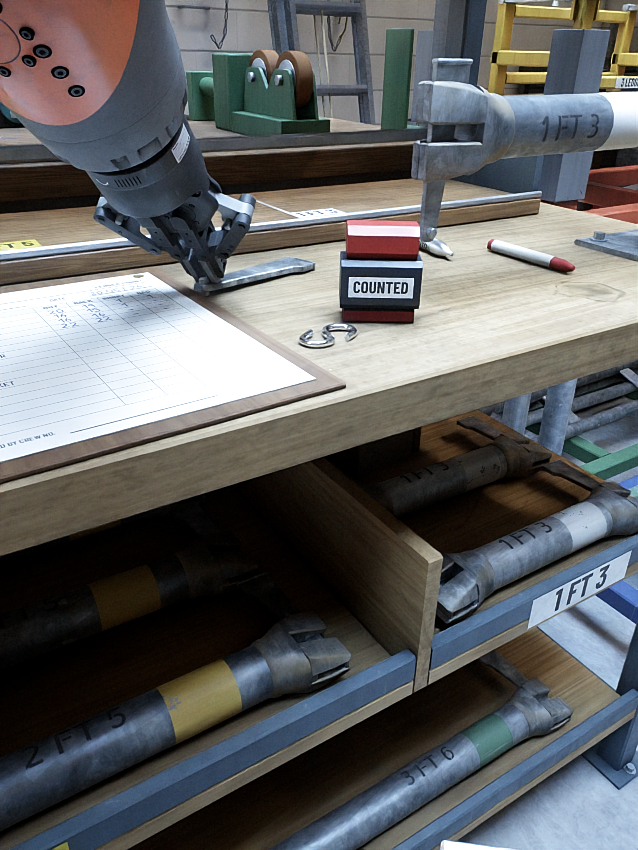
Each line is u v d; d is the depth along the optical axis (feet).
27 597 2.456
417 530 2.846
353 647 2.283
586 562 2.538
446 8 3.483
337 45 10.967
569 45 3.577
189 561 2.391
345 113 11.721
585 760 3.689
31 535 1.184
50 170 2.783
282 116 3.606
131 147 1.338
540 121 1.888
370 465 3.201
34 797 1.696
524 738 3.150
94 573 2.573
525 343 1.730
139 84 1.234
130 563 2.626
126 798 1.709
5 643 2.098
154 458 1.252
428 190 1.862
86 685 2.127
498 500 3.050
